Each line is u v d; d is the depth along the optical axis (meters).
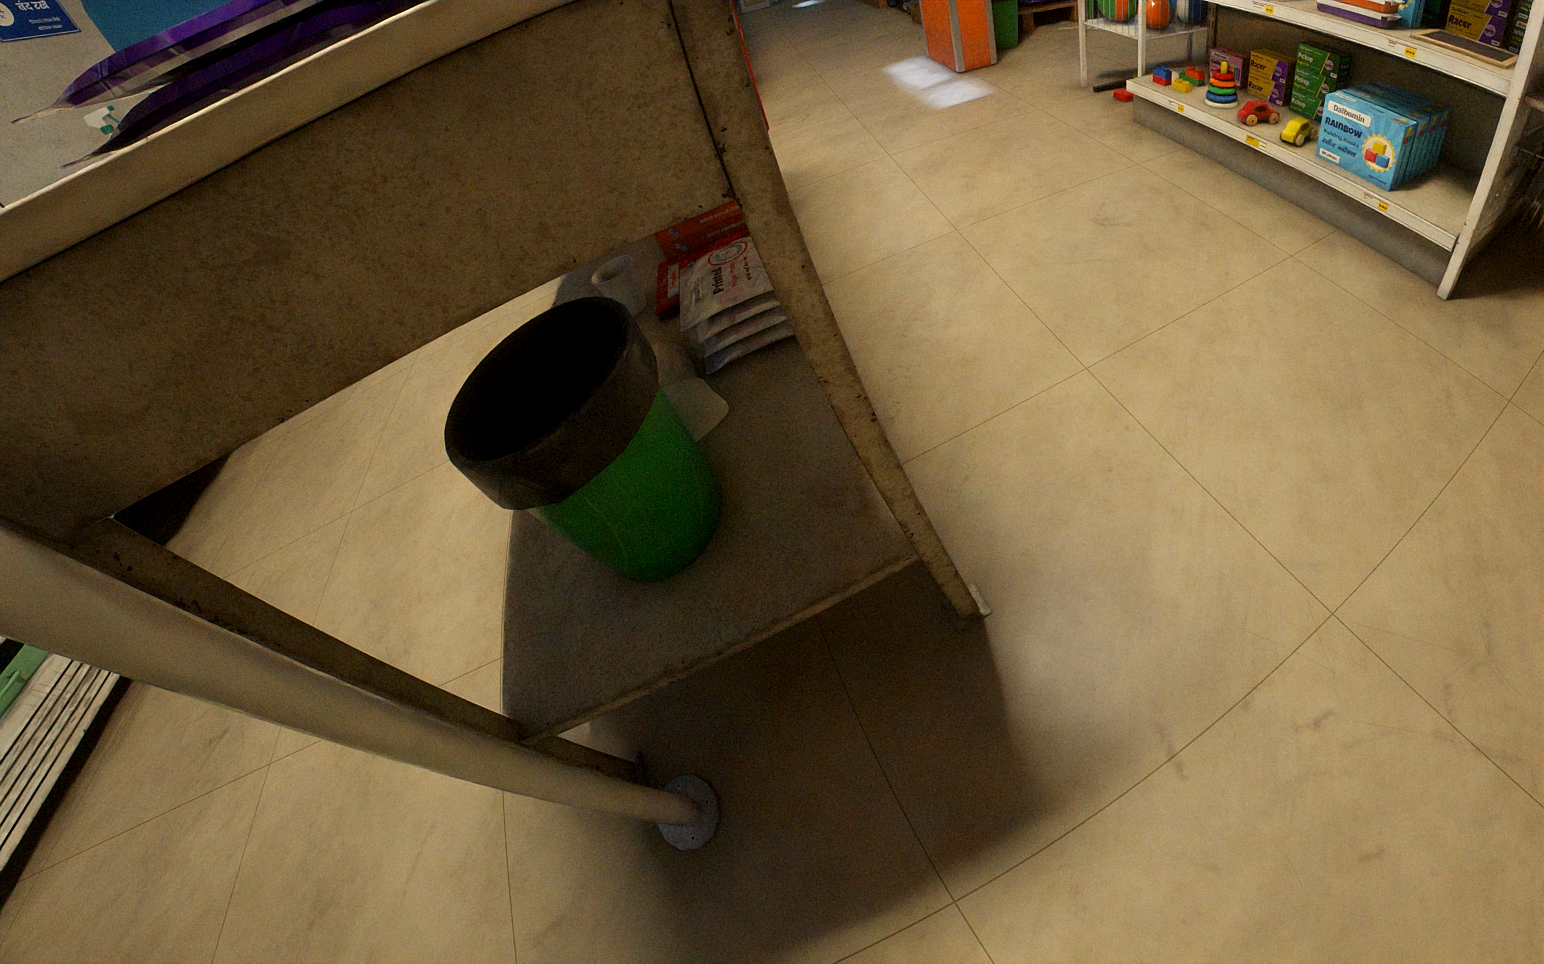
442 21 0.130
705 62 0.231
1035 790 0.518
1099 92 2.220
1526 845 0.400
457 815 0.322
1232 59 1.758
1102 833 0.479
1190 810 0.498
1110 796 0.514
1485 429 0.908
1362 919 0.377
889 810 0.484
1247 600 0.707
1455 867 0.402
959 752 0.549
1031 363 1.068
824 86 2.502
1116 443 0.924
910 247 1.377
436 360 1.011
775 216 0.297
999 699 0.605
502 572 0.621
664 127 0.233
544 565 0.468
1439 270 1.208
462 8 0.134
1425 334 1.109
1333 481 0.851
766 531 0.552
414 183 0.153
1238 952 0.366
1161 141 1.836
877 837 0.457
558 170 0.204
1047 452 0.911
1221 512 0.819
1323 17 1.191
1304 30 1.629
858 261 1.335
